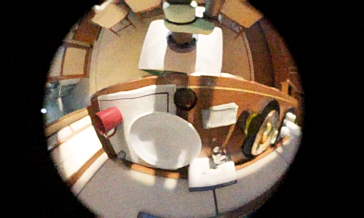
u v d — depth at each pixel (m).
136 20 0.686
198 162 0.266
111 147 0.357
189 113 0.229
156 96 0.225
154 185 0.252
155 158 0.294
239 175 0.211
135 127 0.247
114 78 1.114
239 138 0.233
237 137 0.233
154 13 0.622
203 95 0.209
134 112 0.251
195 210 0.112
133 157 0.338
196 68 0.335
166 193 0.211
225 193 0.151
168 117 0.218
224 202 0.107
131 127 0.246
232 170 0.195
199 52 0.306
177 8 0.075
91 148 0.386
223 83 0.189
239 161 0.275
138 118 0.230
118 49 0.928
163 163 0.292
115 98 0.245
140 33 0.814
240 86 0.181
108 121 0.190
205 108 0.218
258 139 0.201
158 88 0.217
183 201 0.166
